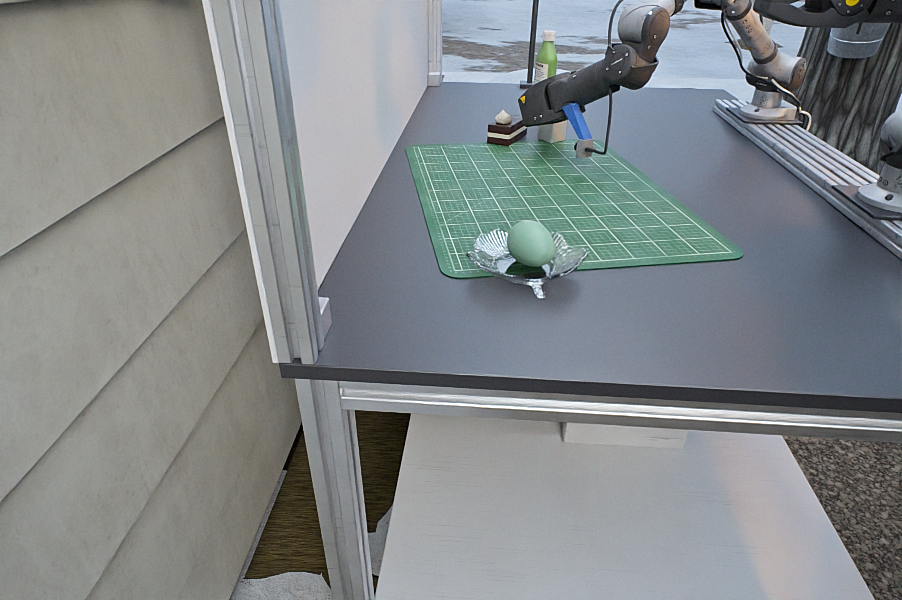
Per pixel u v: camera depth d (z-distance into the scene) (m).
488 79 5.720
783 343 0.652
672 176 1.122
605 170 1.140
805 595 0.945
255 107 0.477
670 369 0.609
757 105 1.375
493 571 0.974
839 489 1.429
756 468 1.175
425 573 0.969
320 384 0.649
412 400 0.639
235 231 1.101
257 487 1.285
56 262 0.657
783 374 0.605
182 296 0.916
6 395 0.589
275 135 0.479
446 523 1.053
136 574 0.837
